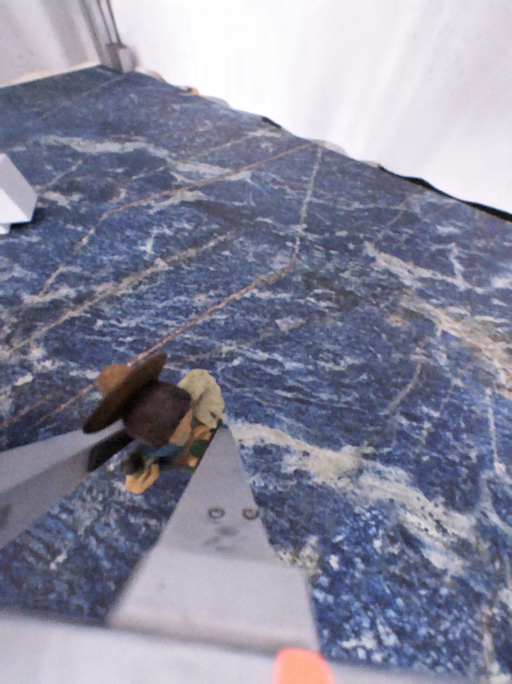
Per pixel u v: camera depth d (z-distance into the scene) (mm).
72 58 506
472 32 281
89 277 252
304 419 202
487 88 314
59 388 196
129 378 61
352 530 168
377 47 336
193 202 329
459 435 207
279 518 168
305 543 162
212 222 313
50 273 250
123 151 374
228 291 260
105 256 268
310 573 155
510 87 297
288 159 409
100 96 459
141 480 83
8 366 201
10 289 236
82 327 224
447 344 253
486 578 162
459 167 374
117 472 172
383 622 147
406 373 232
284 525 166
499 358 250
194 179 355
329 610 148
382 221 348
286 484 178
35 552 148
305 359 229
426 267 308
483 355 250
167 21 445
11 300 231
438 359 243
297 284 274
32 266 252
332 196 367
